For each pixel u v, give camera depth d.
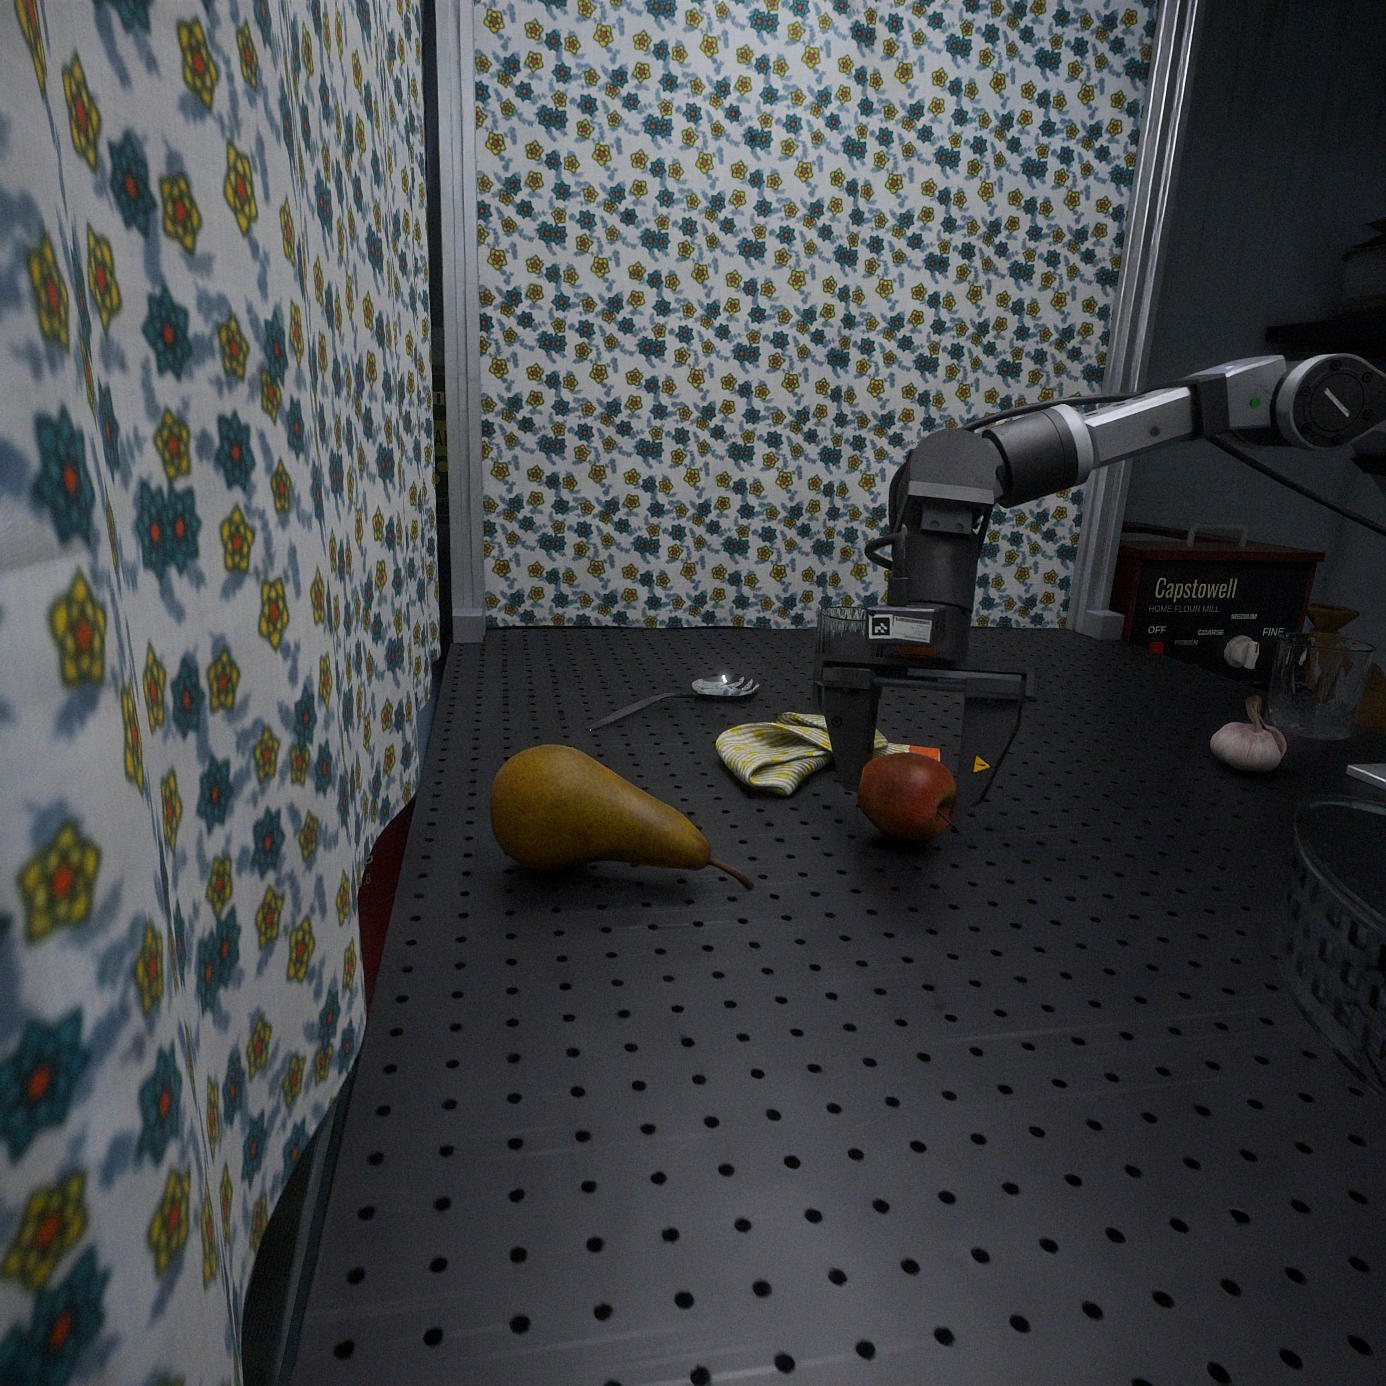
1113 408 0.641
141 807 0.182
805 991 0.455
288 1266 1.035
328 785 0.355
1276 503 2.084
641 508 1.214
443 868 0.564
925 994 0.457
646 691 0.957
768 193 1.139
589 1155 0.347
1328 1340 0.285
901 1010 0.443
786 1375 0.269
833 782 0.729
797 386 1.202
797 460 1.229
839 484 1.264
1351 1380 0.273
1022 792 0.724
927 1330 0.284
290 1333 0.960
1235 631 1.503
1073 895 0.563
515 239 1.105
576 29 1.056
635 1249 0.308
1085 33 1.158
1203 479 2.029
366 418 0.543
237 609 0.274
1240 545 1.499
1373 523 0.773
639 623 1.256
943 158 1.165
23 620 0.141
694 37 1.073
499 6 1.034
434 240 1.590
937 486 0.615
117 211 0.206
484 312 1.116
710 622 1.285
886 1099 0.384
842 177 1.147
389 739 0.615
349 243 0.496
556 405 1.168
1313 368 0.601
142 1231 0.179
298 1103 0.337
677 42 1.071
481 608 1.159
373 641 0.574
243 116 0.265
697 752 0.784
